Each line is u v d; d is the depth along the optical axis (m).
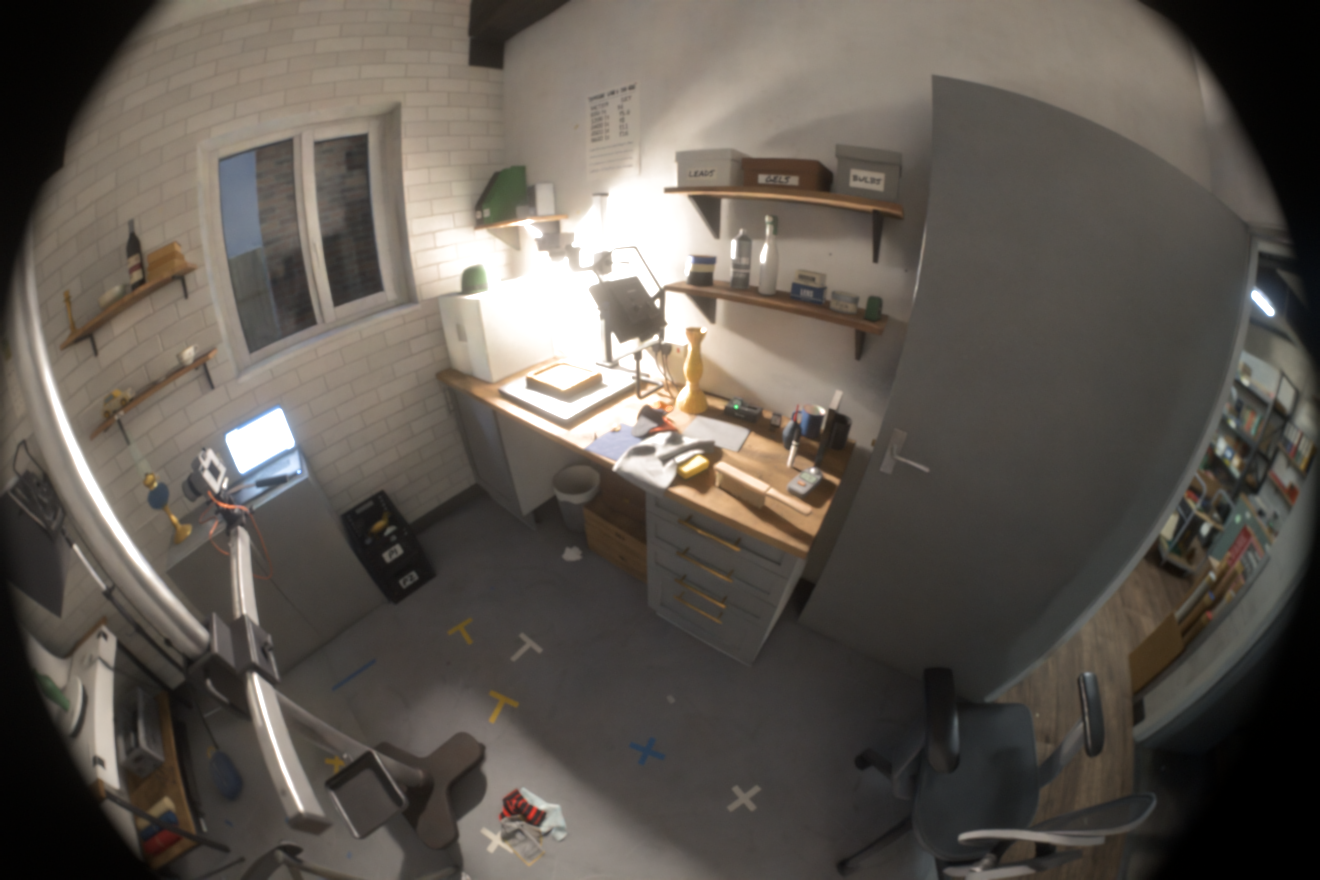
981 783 0.523
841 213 0.930
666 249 1.357
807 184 0.785
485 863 0.634
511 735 1.101
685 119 1.039
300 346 1.174
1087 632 1.055
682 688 1.321
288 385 1.152
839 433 1.145
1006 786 0.470
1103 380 0.479
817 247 1.029
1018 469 0.729
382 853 0.532
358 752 0.551
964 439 0.821
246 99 0.423
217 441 0.886
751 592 1.074
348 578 1.305
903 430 0.939
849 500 1.350
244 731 0.664
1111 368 0.452
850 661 1.356
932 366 0.815
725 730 1.156
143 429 0.527
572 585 1.764
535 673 1.350
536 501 2.011
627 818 0.861
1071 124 0.271
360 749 0.565
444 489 2.079
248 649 0.329
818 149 0.864
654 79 1.002
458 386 1.626
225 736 0.574
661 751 1.091
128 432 0.452
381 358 1.525
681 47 0.876
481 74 1.230
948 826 0.450
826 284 1.069
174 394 0.655
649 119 1.108
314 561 1.145
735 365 1.416
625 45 0.963
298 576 1.079
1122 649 0.825
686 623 1.393
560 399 1.413
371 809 0.408
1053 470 0.650
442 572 1.763
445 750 0.912
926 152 0.678
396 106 1.048
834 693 1.239
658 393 1.524
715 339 1.417
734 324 1.339
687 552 1.186
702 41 0.828
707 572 1.162
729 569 1.100
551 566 1.860
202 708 0.598
